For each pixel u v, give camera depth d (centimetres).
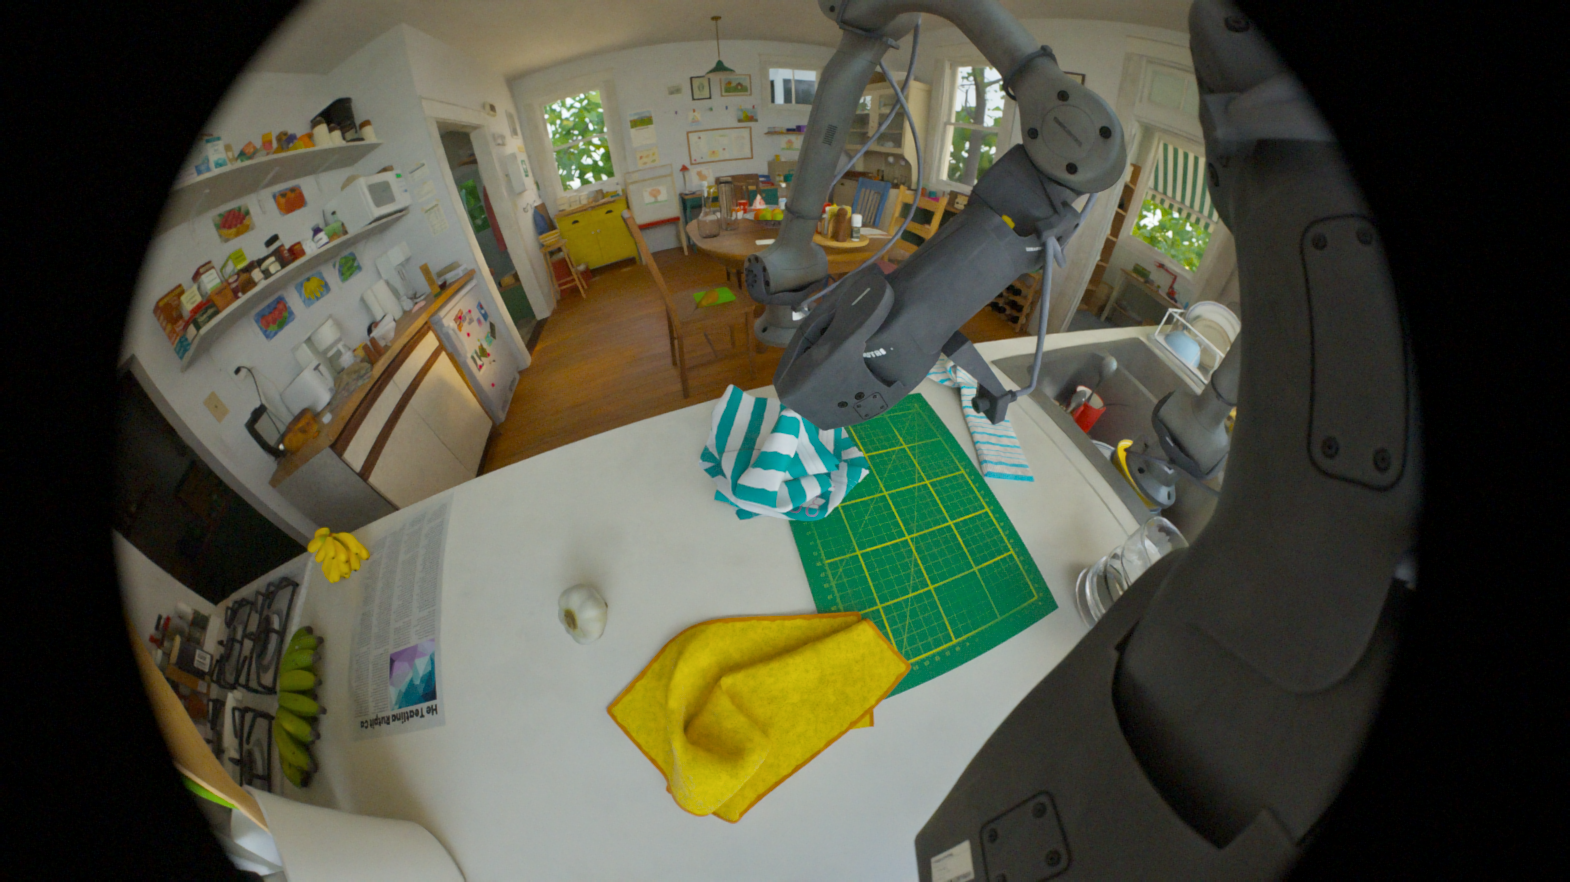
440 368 120.9
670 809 16.0
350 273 81.2
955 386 41.3
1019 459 32.7
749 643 23.7
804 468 30.6
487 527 30.7
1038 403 39.3
